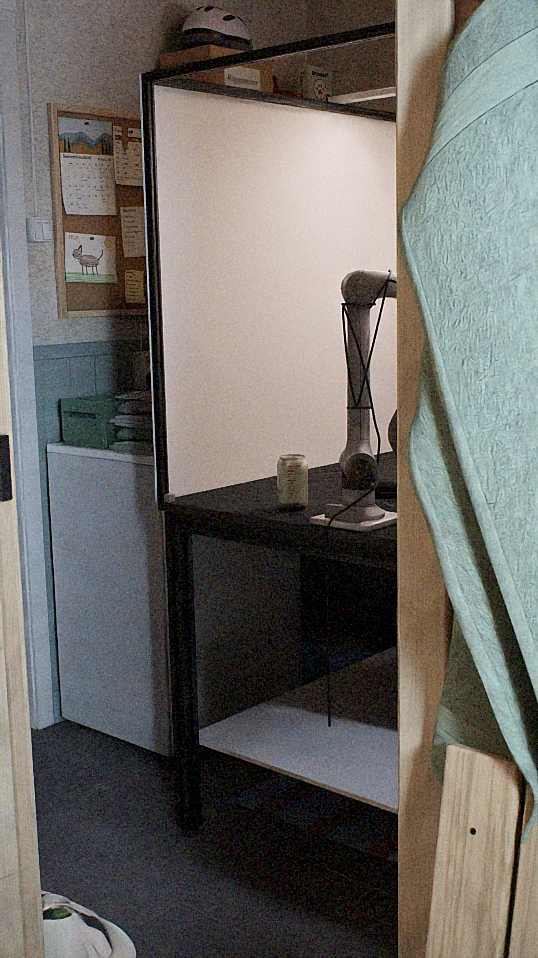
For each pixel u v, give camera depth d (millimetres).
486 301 895
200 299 2597
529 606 899
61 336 3282
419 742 1125
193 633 2607
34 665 3311
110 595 3121
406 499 1093
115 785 2963
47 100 3166
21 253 3134
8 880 1807
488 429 900
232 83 3379
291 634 3307
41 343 3231
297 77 3778
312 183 2852
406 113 1032
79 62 3236
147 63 3426
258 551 3161
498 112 888
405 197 1046
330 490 2637
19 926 1833
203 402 2636
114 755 3153
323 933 2267
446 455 942
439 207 916
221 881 2472
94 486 3101
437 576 1082
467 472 911
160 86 2445
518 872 979
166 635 3002
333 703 2867
